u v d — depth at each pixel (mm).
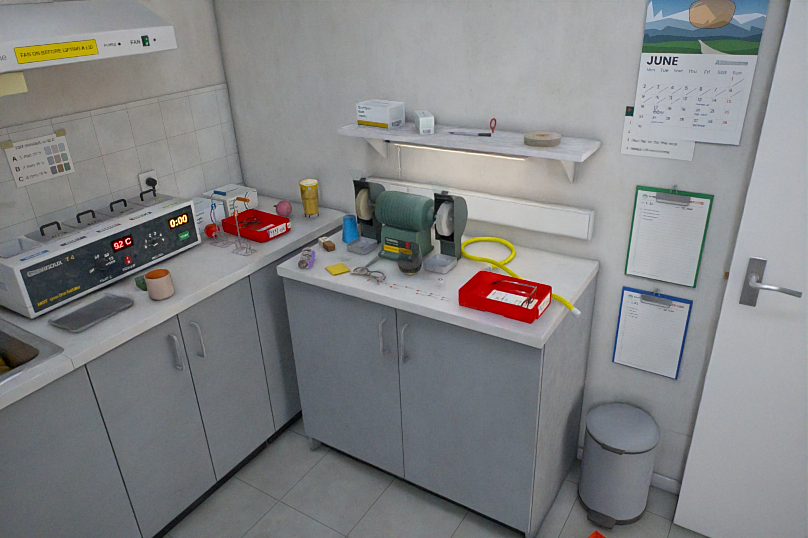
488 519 2203
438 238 2096
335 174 2580
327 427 2402
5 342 1820
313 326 2199
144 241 2121
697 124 1743
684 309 1979
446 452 2078
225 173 2813
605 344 2198
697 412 2107
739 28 1599
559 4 1823
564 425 2149
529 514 1980
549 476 2112
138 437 1931
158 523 2080
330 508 2280
